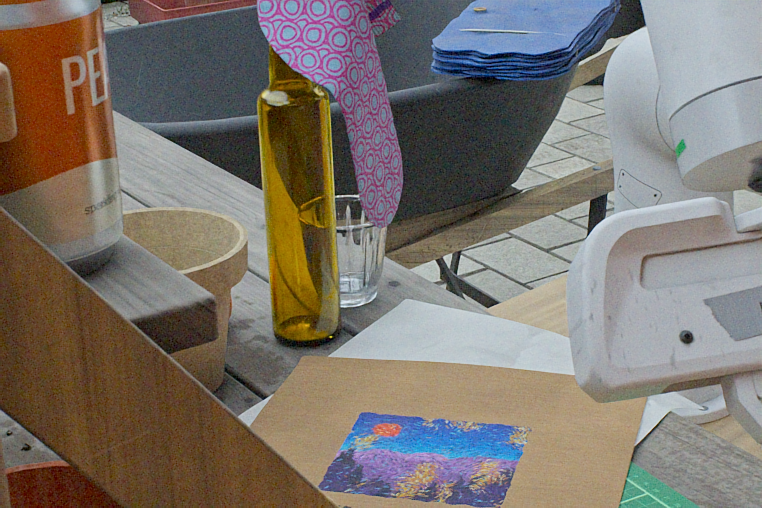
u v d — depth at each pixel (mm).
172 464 613
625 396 700
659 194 1288
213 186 1505
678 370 683
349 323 1211
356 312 1229
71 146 628
